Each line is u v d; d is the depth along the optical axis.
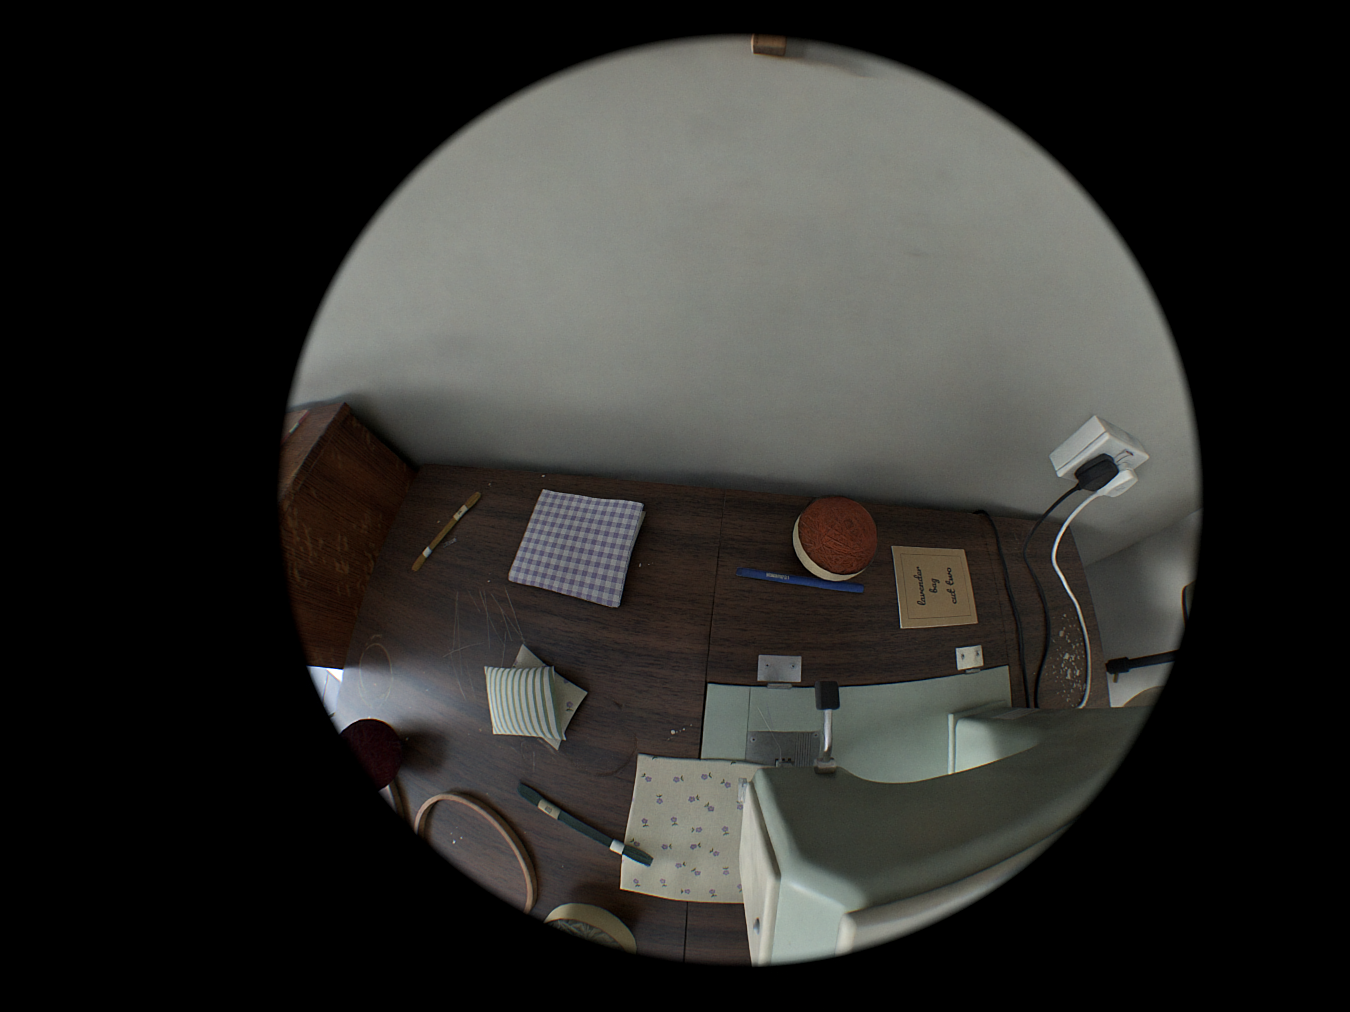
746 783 0.142
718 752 0.224
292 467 0.154
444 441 0.343
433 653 0.228
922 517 0.365
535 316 0.192
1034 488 0.341
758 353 0.227
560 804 0.179
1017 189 0.083
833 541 0.269
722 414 0.291
